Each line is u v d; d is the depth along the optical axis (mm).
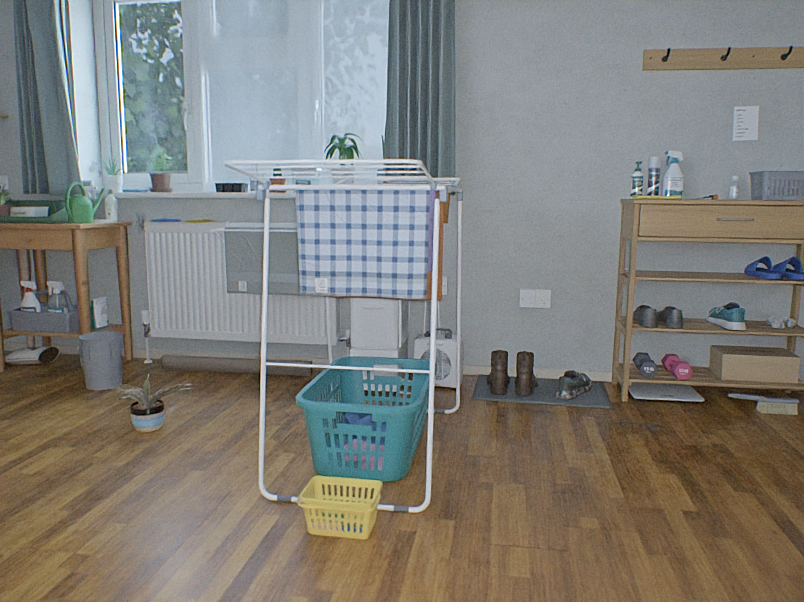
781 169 2821
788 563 1530
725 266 2924
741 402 2768
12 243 3064
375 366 2807
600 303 3043
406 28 2908
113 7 3447
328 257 1970
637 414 2611
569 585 1445
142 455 2163
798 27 2722
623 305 3027
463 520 1741
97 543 1606
